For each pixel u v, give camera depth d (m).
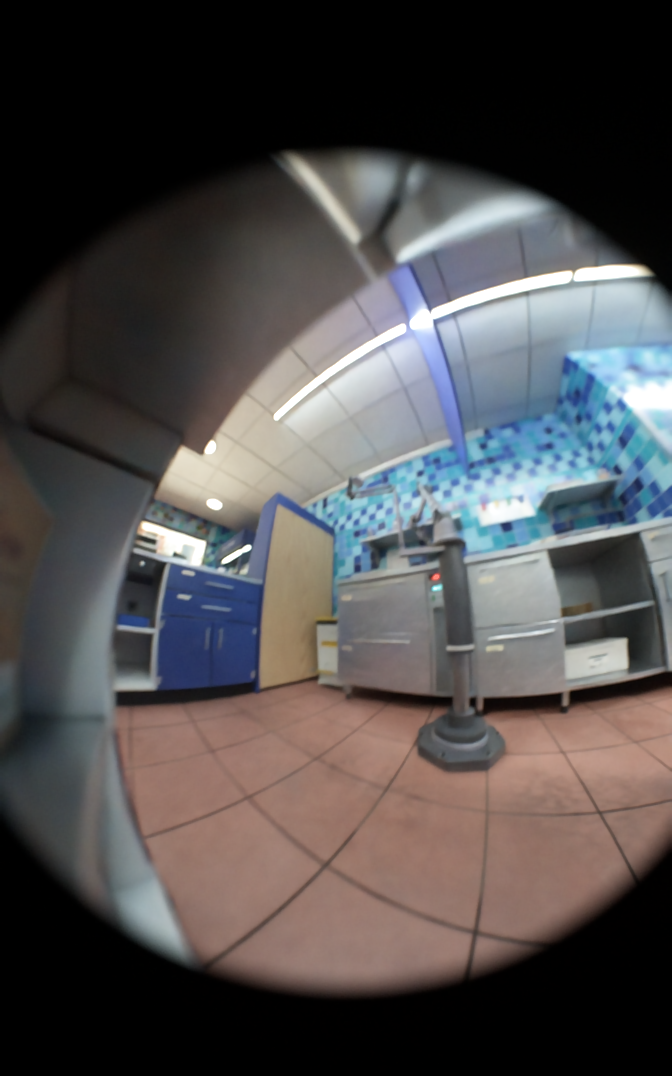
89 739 0.055
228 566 3.571
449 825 0.219
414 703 1.071
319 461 2.169
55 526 0.078
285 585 1.632
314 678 1.747
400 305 0.616
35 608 0.057
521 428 1.265
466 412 1.383
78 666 0.085
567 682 0.537
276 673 1.377
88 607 0.107
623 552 0.496
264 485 2.531
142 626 0.741
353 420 1.626
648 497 0.403
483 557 0.882
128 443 0.143
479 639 0.820
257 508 3.076
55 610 0.075
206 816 0.210
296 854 0.170
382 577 1.217
